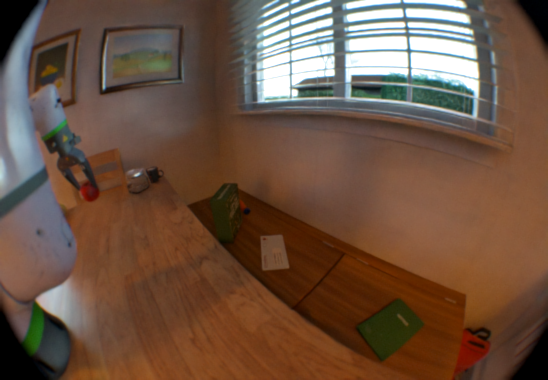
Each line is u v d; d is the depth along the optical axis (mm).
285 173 964
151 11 616
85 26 320
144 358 122
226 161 1427
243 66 818
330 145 715
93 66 529
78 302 148
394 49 328
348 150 662
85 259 255
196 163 1342
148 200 573
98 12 329
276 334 198
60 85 387
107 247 317
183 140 1206
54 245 80
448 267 441
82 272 218
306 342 184
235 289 273
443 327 298
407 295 472
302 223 956
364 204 677
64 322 89
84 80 522
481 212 329
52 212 87
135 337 148
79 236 323
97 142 738
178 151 1203
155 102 958
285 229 908
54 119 184
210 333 191
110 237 355
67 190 621
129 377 81
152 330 171
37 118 128
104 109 709
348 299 511
